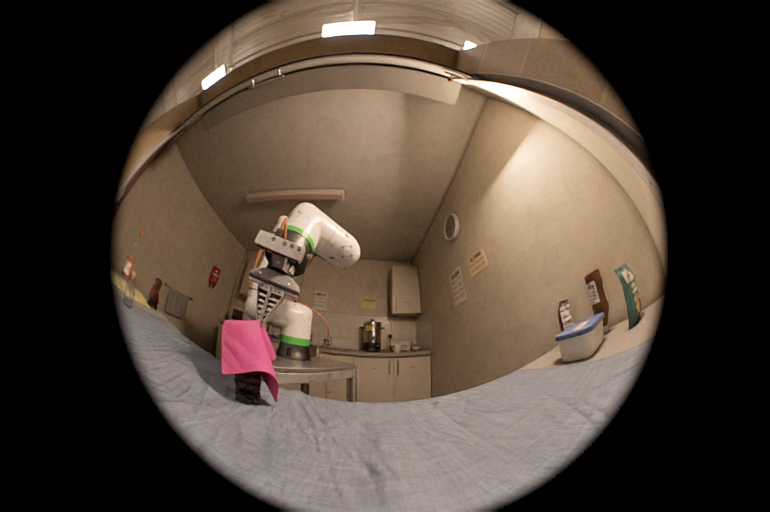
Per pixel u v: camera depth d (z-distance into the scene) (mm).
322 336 2010
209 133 579
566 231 362
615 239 137
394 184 1490
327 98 744
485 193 918
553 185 400
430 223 1983
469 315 1024
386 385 1344
